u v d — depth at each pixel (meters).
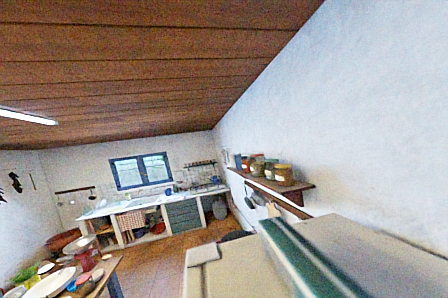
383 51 0.332
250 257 0.360
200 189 2.470
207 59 0.622
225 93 1.044
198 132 2.892
